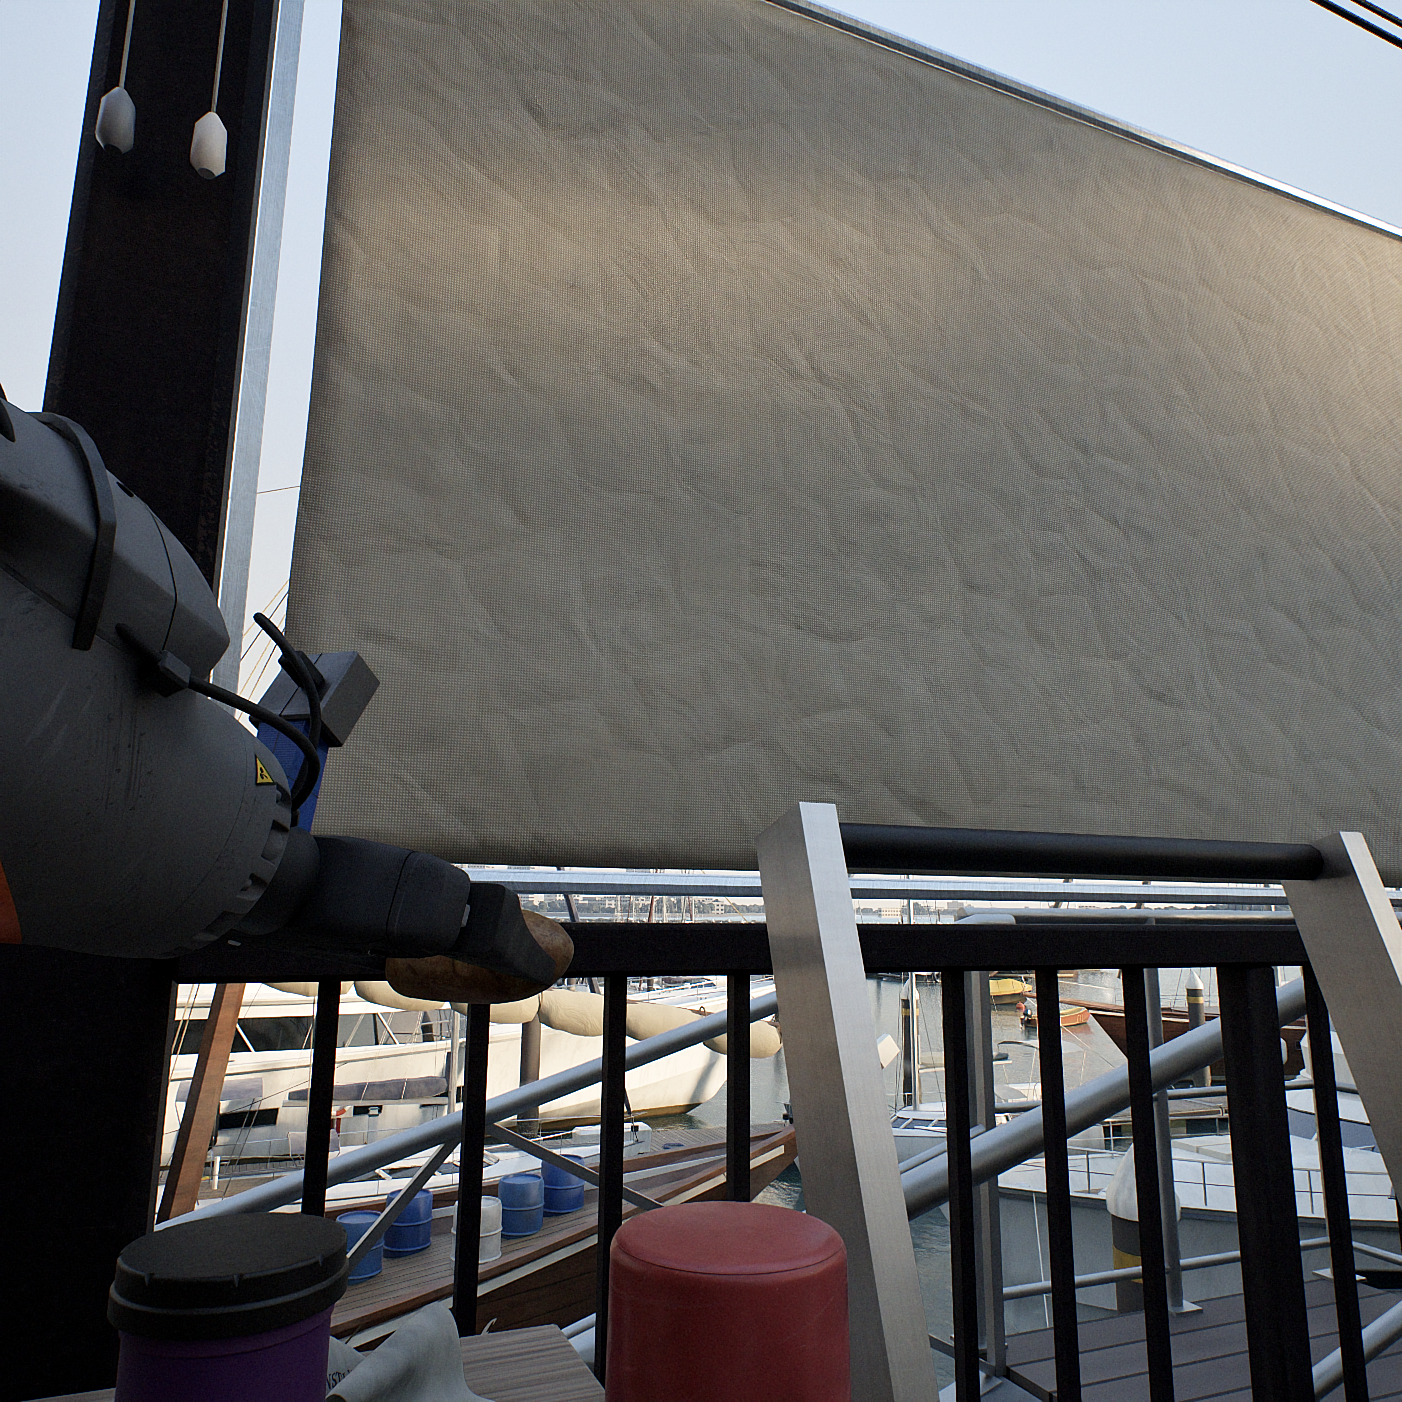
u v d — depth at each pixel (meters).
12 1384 0.621
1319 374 1.278
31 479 0.289
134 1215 0.664
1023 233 1.122
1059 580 1.049
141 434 0.742
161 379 0.754
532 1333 0.650
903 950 0.881
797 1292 0.256
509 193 0.889
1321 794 1.138
